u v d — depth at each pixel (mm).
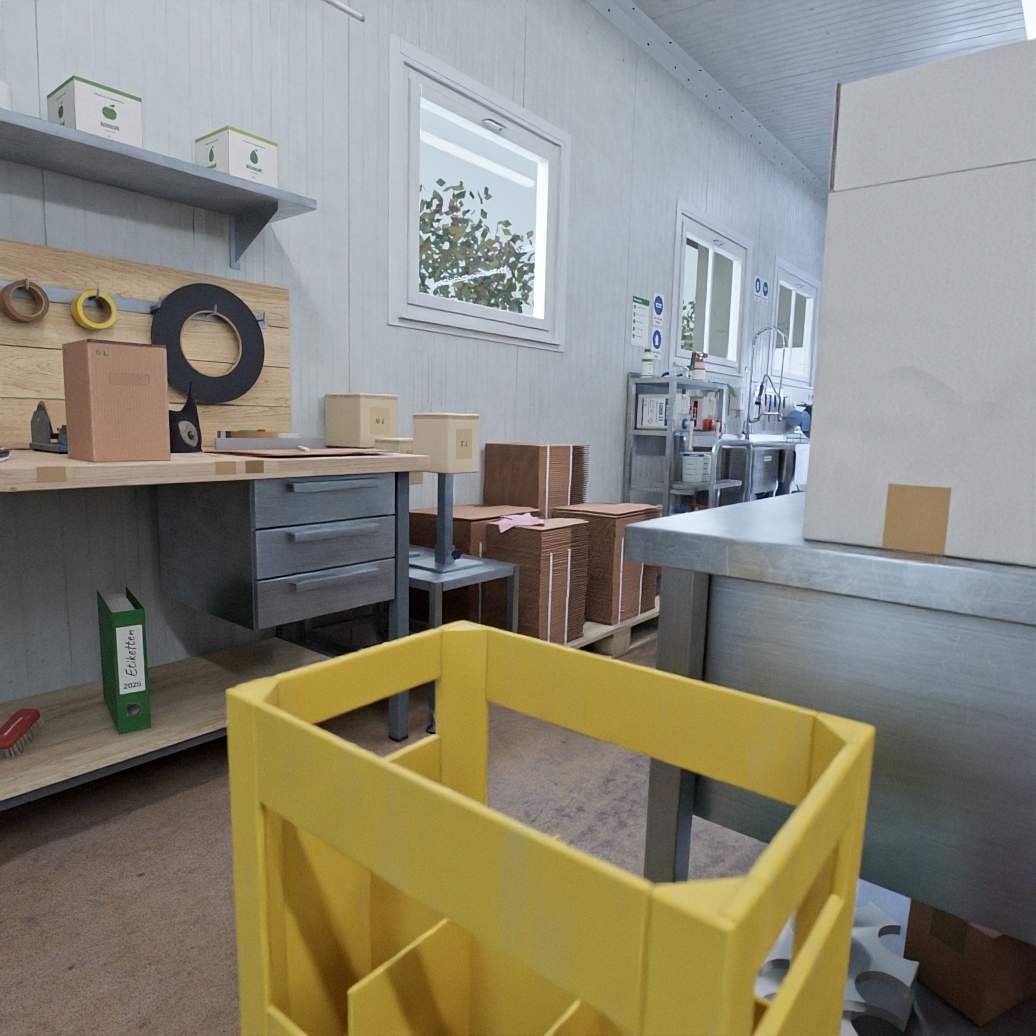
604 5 3825
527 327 3663
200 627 2419
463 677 537
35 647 2031
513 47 3311
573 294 3891
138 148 1823
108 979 1240
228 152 2050
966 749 636
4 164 1845
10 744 1603
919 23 3858
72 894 1460
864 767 360
